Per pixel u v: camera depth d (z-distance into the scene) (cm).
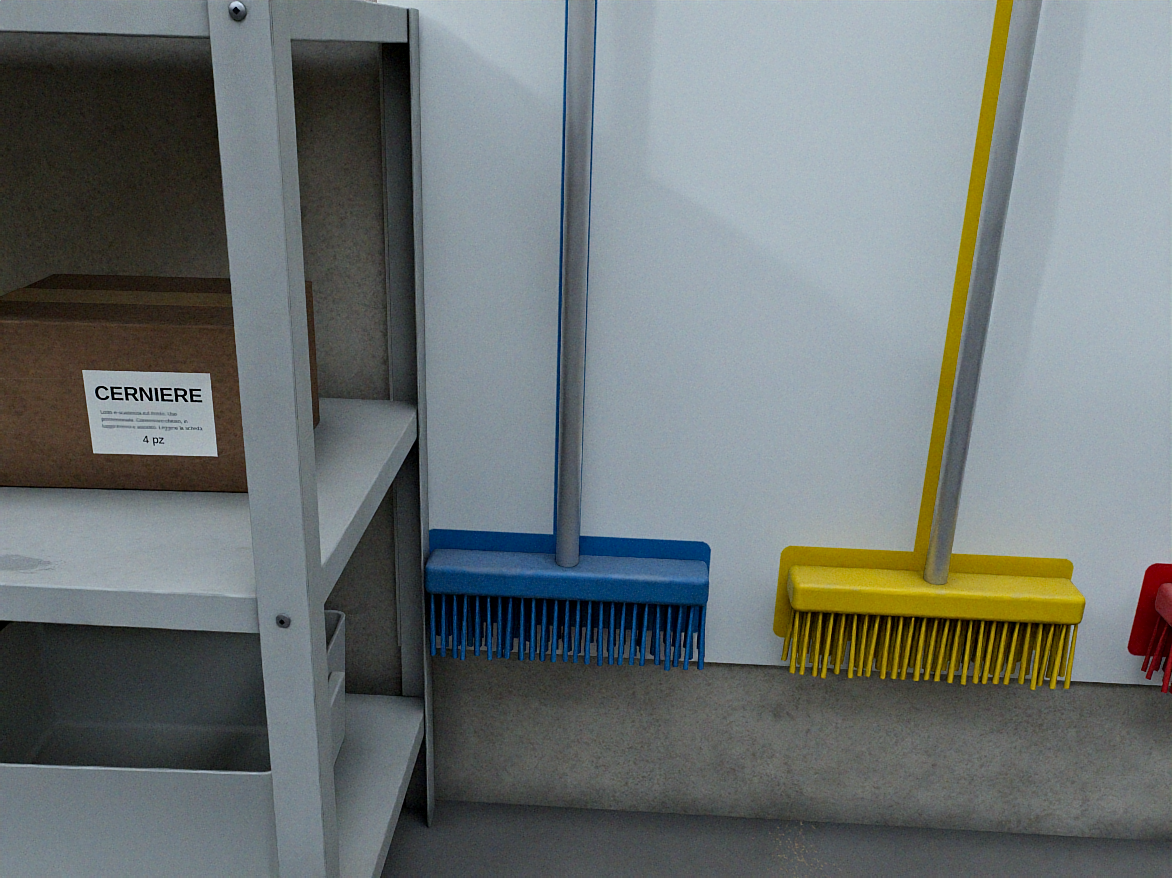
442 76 101.4
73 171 107.3
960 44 98.1
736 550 116.7
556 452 113.9
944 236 104.1
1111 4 96.4
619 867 121.4
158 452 86.5
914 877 121.2
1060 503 112.9
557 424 112.8
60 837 89.9
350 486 89.8
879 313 107.0
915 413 110.4
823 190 103.2
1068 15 96.8
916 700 123.1
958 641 112.5
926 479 112.8
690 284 107.0
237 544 79.0
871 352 108.4
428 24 99.9
